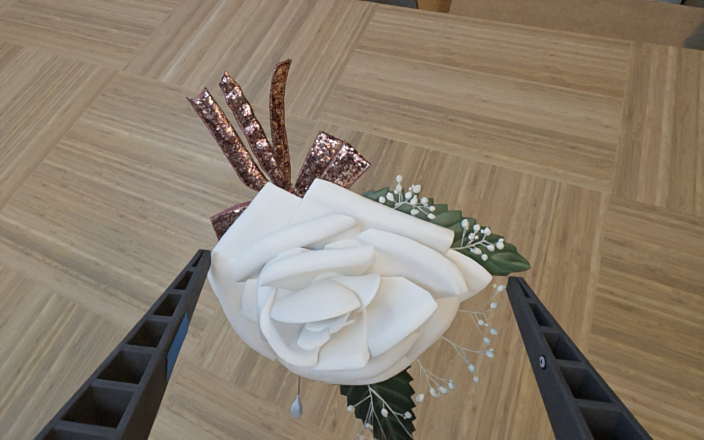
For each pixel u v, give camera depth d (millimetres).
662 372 371
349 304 148
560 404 123
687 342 380
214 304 462
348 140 548
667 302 399
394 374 179
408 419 187
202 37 699
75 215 550
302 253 158
